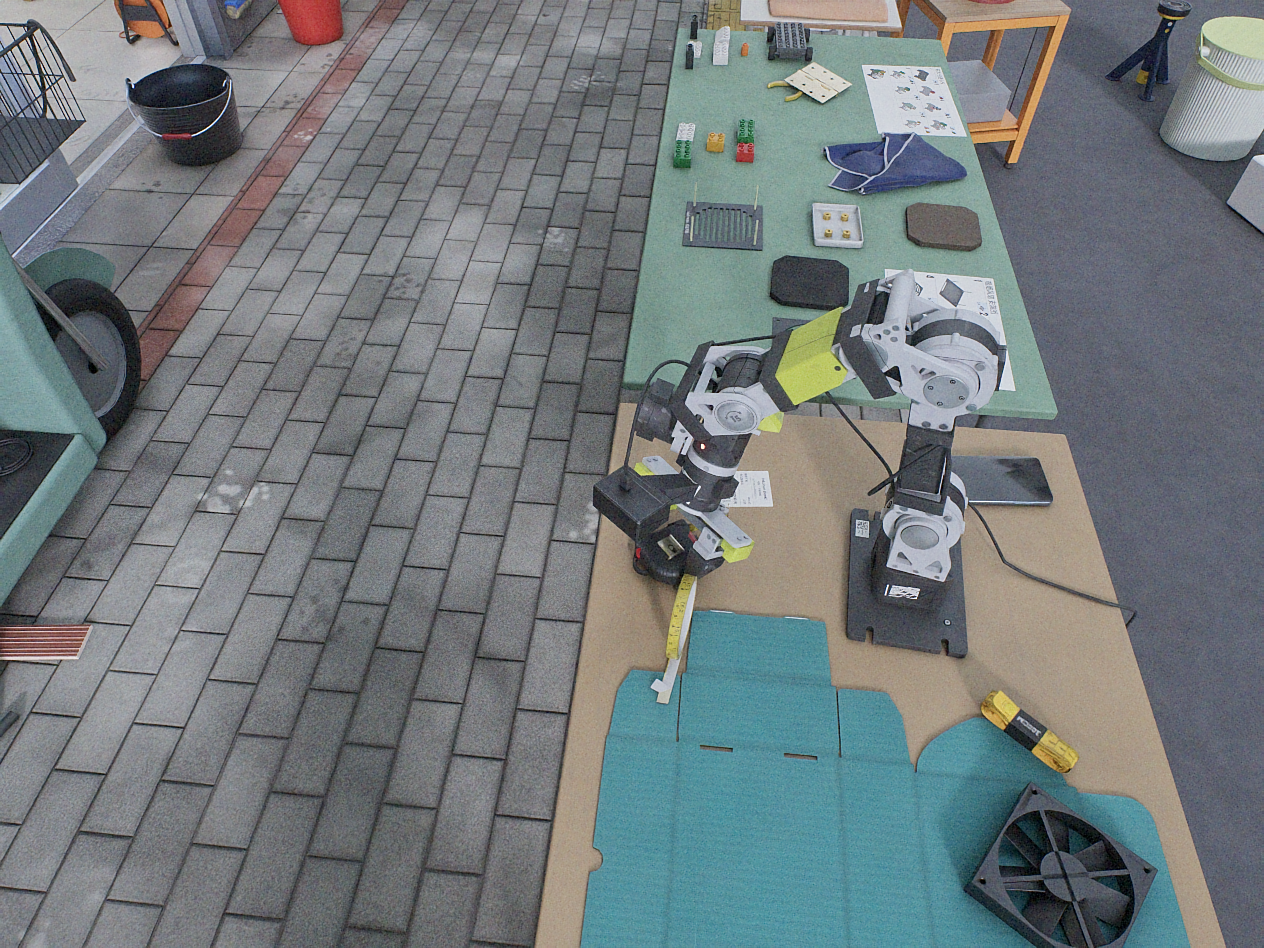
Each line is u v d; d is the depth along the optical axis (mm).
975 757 862
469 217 2810
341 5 3940
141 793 1577
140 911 1447
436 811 1562
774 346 833
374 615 1825
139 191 2909
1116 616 972
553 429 2183
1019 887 766
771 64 1889
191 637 1790
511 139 3143
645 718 888
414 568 1904
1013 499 1071
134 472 2087
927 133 1690
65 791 1578
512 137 3153
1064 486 1098
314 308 2500
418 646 1777
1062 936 756
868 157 1600
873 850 803
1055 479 1106
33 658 1751
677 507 971
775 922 763
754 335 1290
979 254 1427
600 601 984
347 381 2299
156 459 2114
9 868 1491
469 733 1654
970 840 809
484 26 3793
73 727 1661
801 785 843
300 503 2024
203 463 2106
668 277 1384
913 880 786
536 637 1792
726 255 1423
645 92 3389
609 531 1050
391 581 1882
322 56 3591
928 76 1852
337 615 1826
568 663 1752
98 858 1503
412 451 2133
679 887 782
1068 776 852
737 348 882
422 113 3271
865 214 1504
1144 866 770
